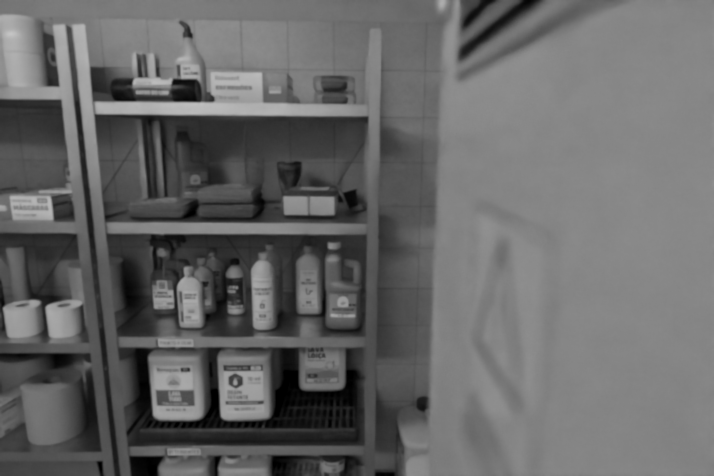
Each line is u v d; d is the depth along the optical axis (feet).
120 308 6.184
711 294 0.406
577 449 0.644
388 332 7.039
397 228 6.725
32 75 4.715
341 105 4.730
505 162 0.949
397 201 6.648
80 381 5.775
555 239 0.711
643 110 0.501
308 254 5.763
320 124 6.417
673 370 0.453
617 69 0.551
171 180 6.532
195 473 5.791
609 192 0.567
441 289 1.612
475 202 1.169
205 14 6.111
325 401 6.396
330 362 6.272
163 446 5.459
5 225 4.910
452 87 1.450
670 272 0.458
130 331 5.338
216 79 4.856
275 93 4.899
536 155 0.790
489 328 1.047
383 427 7.356
